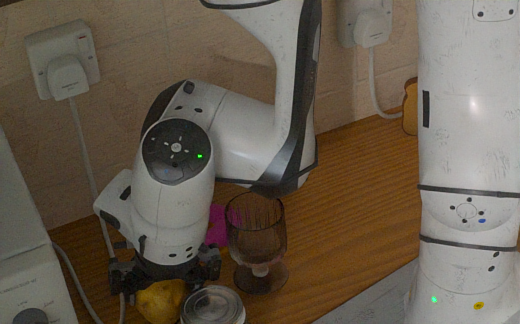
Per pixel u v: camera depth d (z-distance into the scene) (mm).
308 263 1301
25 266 953
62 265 1317
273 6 865
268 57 1381
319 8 904
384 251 1312
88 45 1185
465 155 841
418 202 1387
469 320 1059
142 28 1250
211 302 1071
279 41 893
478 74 834
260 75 1394
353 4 1364
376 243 1325
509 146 847
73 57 1174
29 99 1228
